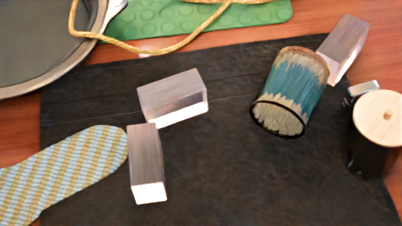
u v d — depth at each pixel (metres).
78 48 0.694
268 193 0.639
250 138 0.677
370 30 0.763
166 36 0.766
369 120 0.584
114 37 0.765
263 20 0.774
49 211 0.634
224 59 0.739
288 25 0.771
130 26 0.774
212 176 0.652
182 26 0.772
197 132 0.683
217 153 0.667
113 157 0.663
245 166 0.657
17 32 0.768
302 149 0.667
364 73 0.726
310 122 0.686
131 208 0.634
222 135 0.680
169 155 0.667
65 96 0.715
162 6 0.792
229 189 0.643
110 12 0.718
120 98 0.711
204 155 0.666
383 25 0.767
